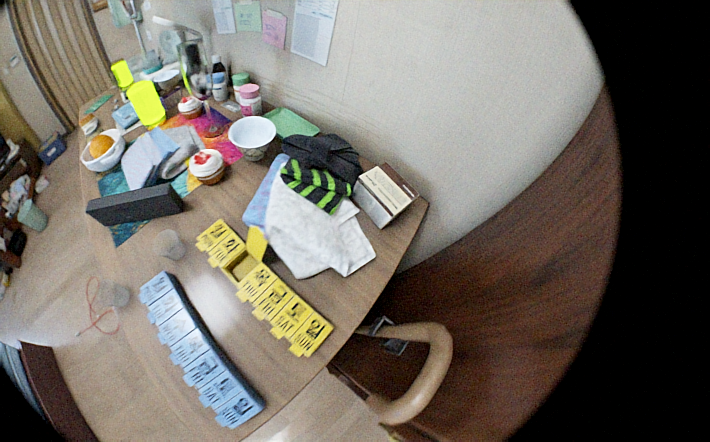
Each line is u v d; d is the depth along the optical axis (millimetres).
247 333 227
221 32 499
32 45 852
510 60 134
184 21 597
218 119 502
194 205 346
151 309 213
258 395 177
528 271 111
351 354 380
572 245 65
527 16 82
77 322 675
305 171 297
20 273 723
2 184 874
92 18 1259
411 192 298
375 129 365
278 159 382
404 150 342
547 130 131
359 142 414
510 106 164
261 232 235
